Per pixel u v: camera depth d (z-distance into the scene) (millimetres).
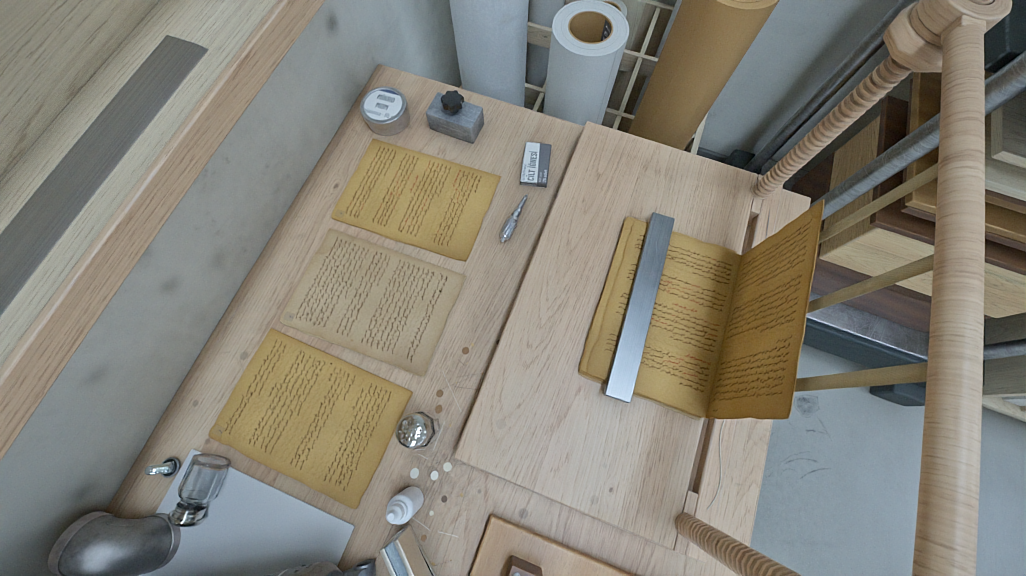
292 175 602
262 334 556
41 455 397
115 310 420
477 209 611
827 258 1040
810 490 1297
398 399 525
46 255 270
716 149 1571
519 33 770
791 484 1303
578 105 822
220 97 303
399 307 564
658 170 583
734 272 522
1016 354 1041
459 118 621
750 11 555
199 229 484
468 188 622
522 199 609
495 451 467
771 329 398
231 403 525
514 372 495
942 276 235
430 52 864
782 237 441
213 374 540
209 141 307
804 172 1357
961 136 259
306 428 515
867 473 1311
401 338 550
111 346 429
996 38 542
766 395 367
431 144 652
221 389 533
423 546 475
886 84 368
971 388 206
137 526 442
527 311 519
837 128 428
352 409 522
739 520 482
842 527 1262
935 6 302
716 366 485
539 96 1036
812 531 1260
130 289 428
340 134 660
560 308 520
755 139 1460
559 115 868
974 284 224
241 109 324
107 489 482
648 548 473
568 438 471
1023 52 503
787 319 377
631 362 476
